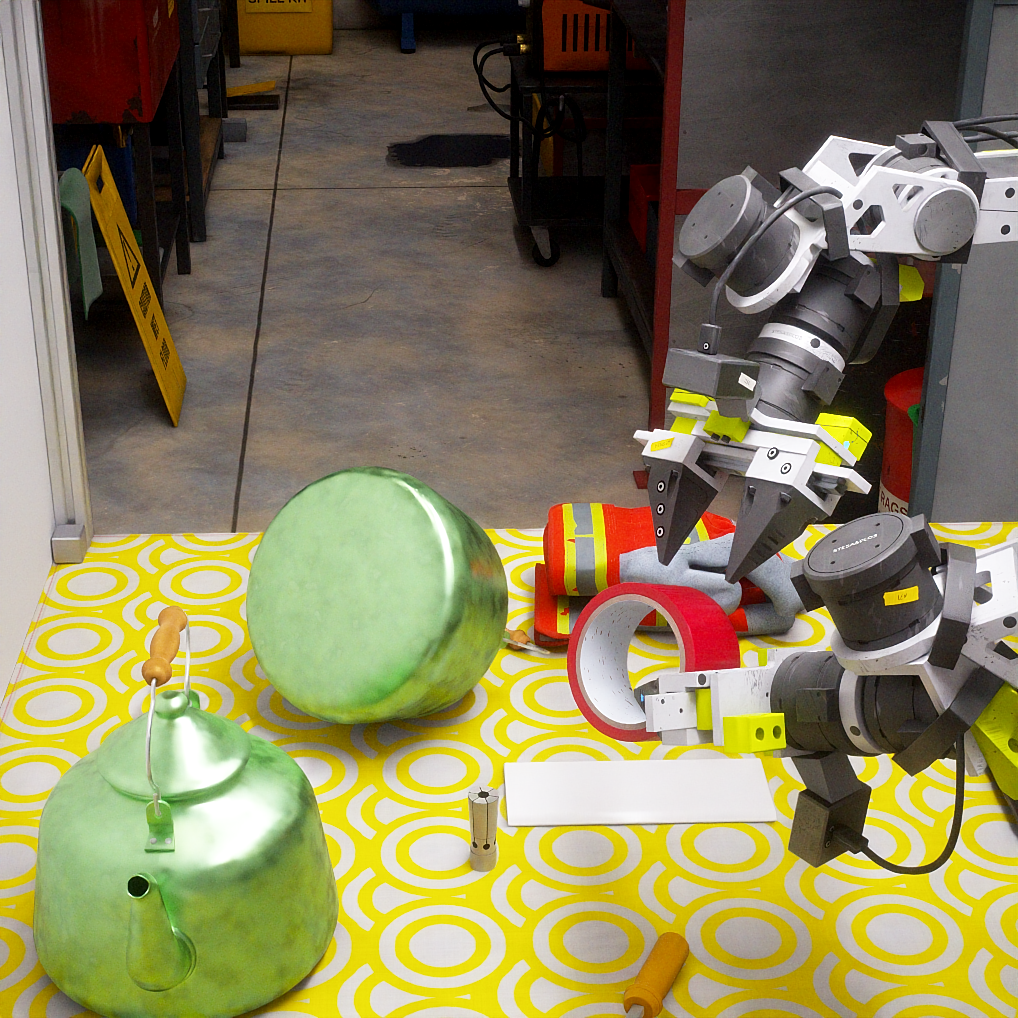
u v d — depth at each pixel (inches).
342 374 178.45
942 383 108.50
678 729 41.42
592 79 199.77
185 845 44.92
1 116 60.96
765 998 47.68
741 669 41.89
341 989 47.85
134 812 45.52
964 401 109.62
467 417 169.49
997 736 38.31
